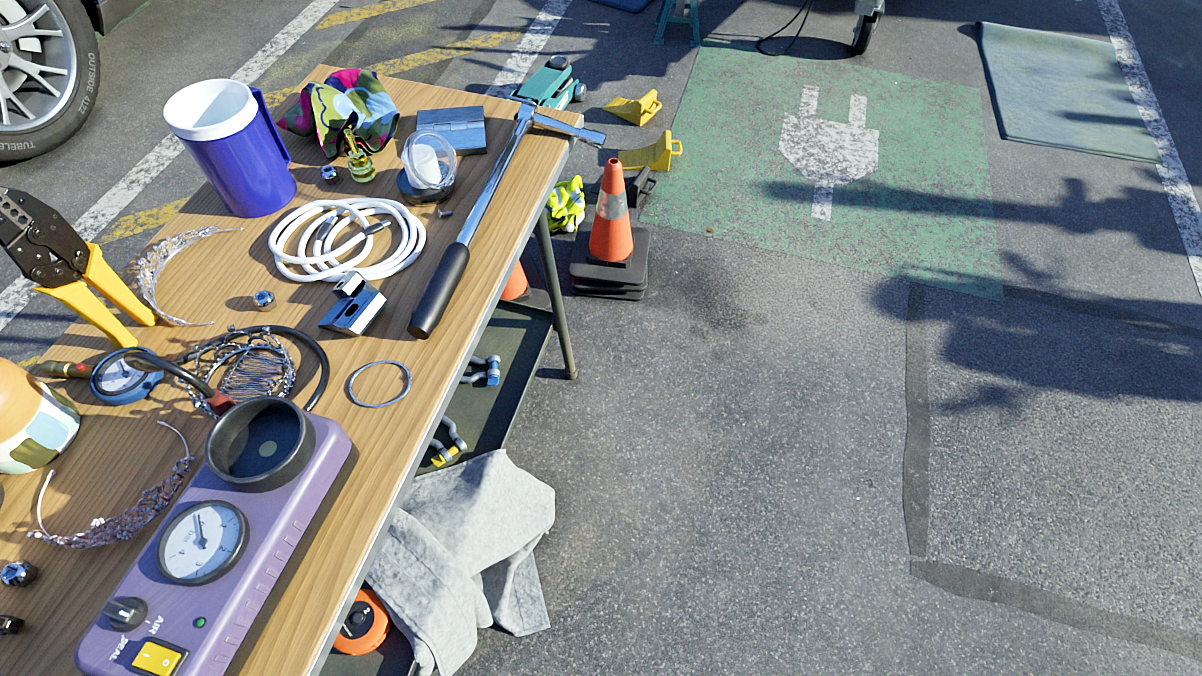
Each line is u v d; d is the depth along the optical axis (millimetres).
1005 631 1250
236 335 688
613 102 2197
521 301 1669
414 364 681
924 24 2578
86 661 447
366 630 972
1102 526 1379
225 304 720
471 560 1070
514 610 1245
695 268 1776
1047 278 1795
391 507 597
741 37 2473
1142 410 1553
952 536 1358
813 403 1538
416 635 971
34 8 1861
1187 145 2176
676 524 1358
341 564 560
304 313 716
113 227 1803
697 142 2091
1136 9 2725
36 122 1901
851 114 2205
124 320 703
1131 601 1288
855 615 1261
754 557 1322
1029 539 1359
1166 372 1620
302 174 848
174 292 728
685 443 1467
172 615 467
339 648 957
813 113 2201
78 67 1978
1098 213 1959
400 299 731
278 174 782
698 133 2119
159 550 483
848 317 1692
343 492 598
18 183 1899
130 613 451
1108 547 1352
